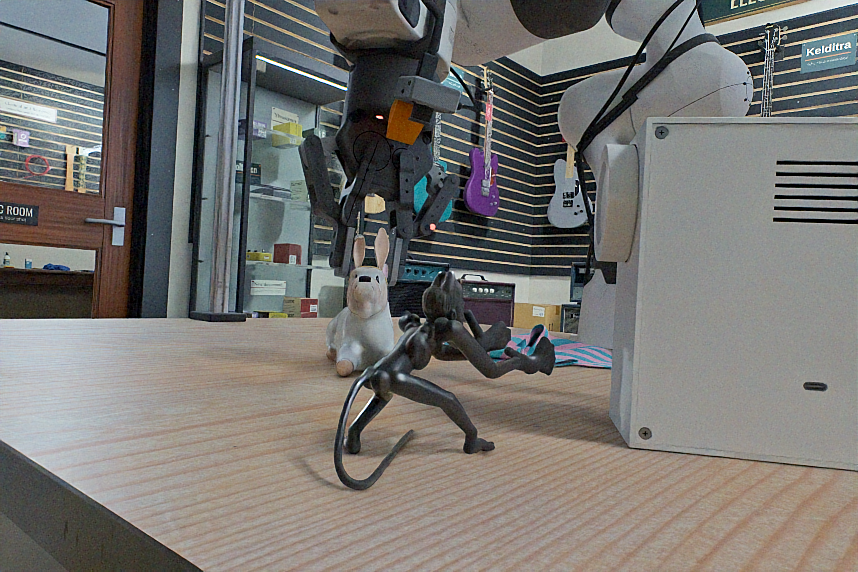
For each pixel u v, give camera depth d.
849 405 0.261
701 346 0.271
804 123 0.265
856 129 0.262
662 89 0.767
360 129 0.474
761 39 3.602
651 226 0.275
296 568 0.143
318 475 0.212
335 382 0.409
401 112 0.446
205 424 0.276
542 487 0.213
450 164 3.876
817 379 0.263
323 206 0.456
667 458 0.262
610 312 0.795
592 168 0.851
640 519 0.188
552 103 4.556
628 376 0.286
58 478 0.200
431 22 0.455
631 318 0.286
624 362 0.299
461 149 3.952
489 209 3.994
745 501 0.211
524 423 0.314
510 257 4.408
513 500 0.198
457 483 0.212
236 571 0.141
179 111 2.592
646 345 0.275
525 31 0.516
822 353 0.263
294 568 0.143
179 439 0.249
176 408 0.305
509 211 4.377
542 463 0.243
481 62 0.586
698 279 0.271
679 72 0.753
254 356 0.521
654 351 0.274
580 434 0.297
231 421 0.284
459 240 3.972
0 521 0.262
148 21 2.527
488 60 0.582
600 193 0.330
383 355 0.466
